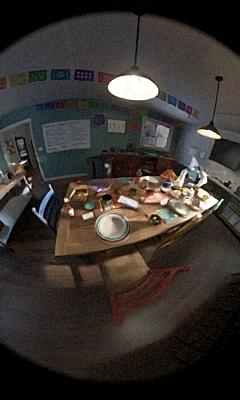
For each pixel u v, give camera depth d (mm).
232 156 1131
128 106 1917
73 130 1996
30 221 1286
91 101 1598
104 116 1970
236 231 1051
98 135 2332
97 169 1808
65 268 836
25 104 870
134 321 407
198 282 645
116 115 2050
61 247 460
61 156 2363
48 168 2424
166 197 1003
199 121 1619
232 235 1140
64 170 2684
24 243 922
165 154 3417
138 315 462
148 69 477
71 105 1441
